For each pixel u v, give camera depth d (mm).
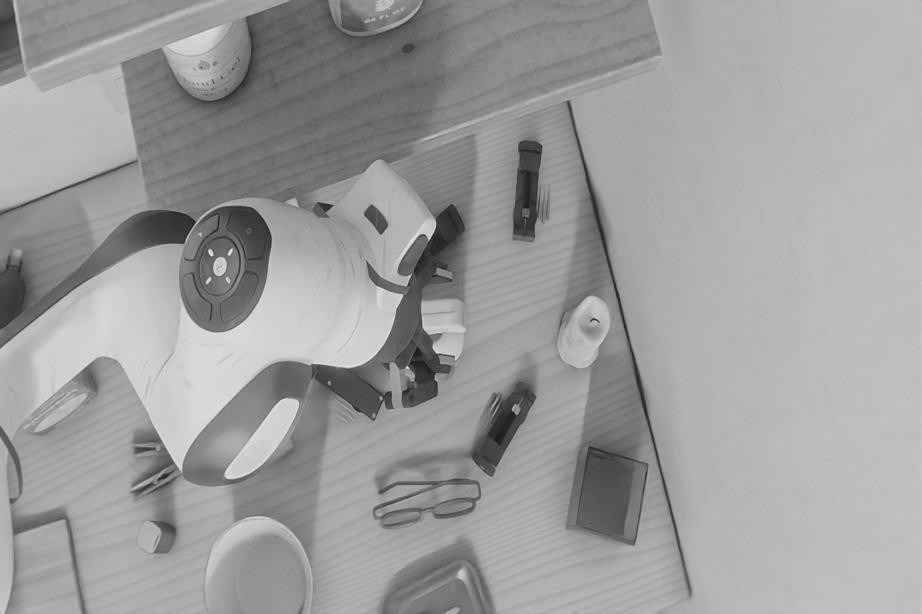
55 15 592
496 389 1413
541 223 1445
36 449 1373
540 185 1449
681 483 1338
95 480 1372
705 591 1332
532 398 1388
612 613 1383
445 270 1043
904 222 672
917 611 764
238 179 932
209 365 759
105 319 819
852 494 840
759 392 1001
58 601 1336
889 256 702
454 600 1370
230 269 738
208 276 743
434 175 1446
